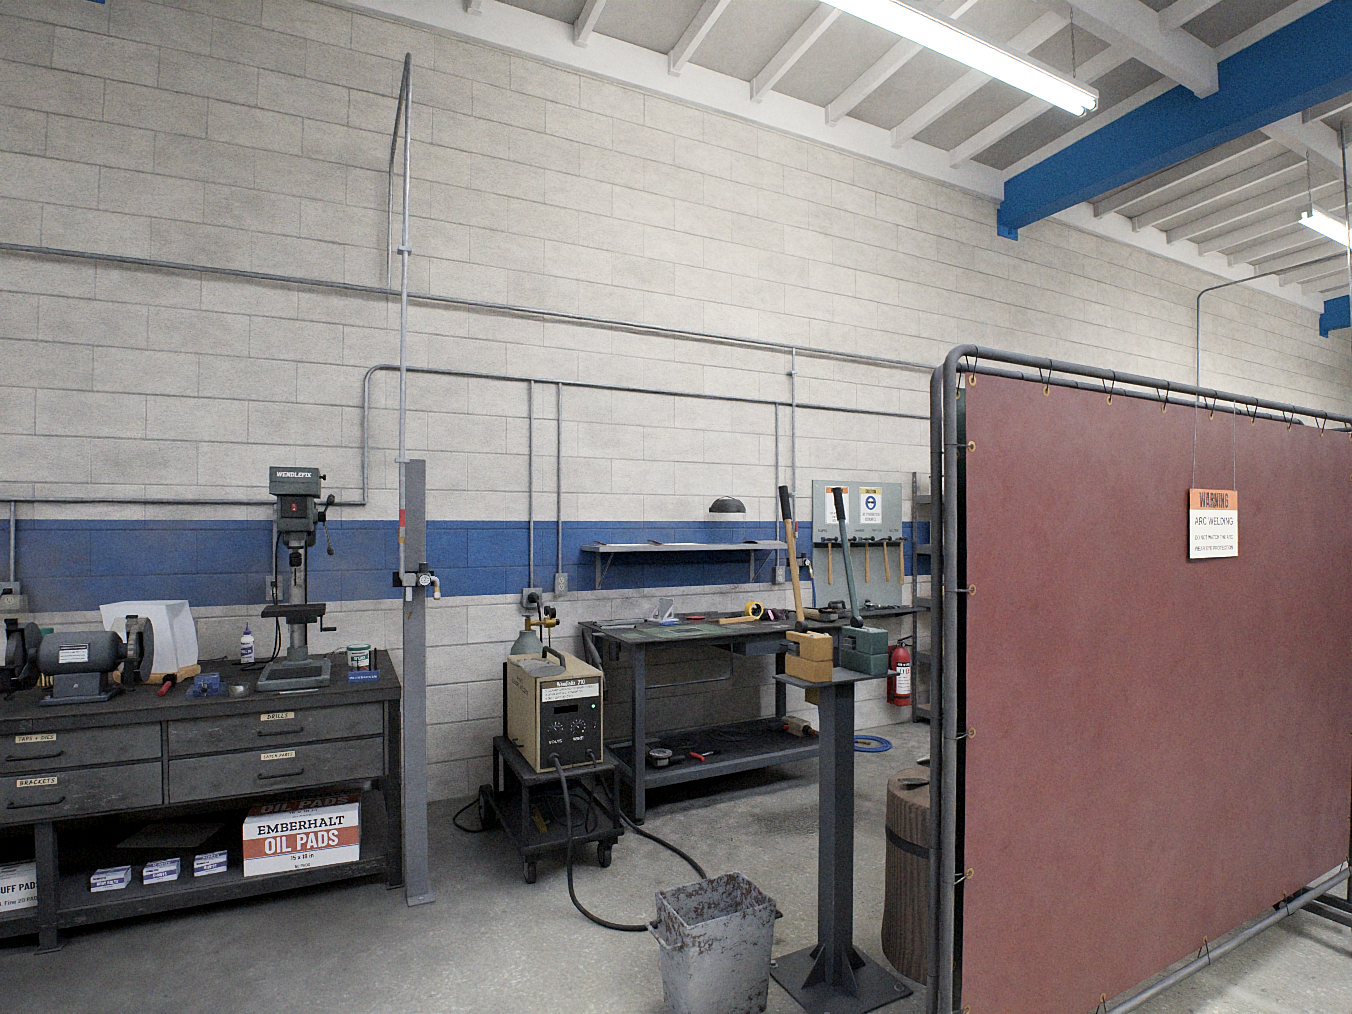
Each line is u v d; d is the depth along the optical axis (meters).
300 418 3.297
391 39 3.484
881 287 4.962
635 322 4.034
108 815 2.869
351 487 3.398
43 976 2.067
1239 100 3.987
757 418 4.473
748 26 3.940
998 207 5.545
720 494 4.344
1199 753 1.780
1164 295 6.637
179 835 2.813
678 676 4.202
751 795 3.670
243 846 2.502
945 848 1.343
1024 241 5.685
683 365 4.234
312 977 2.131
